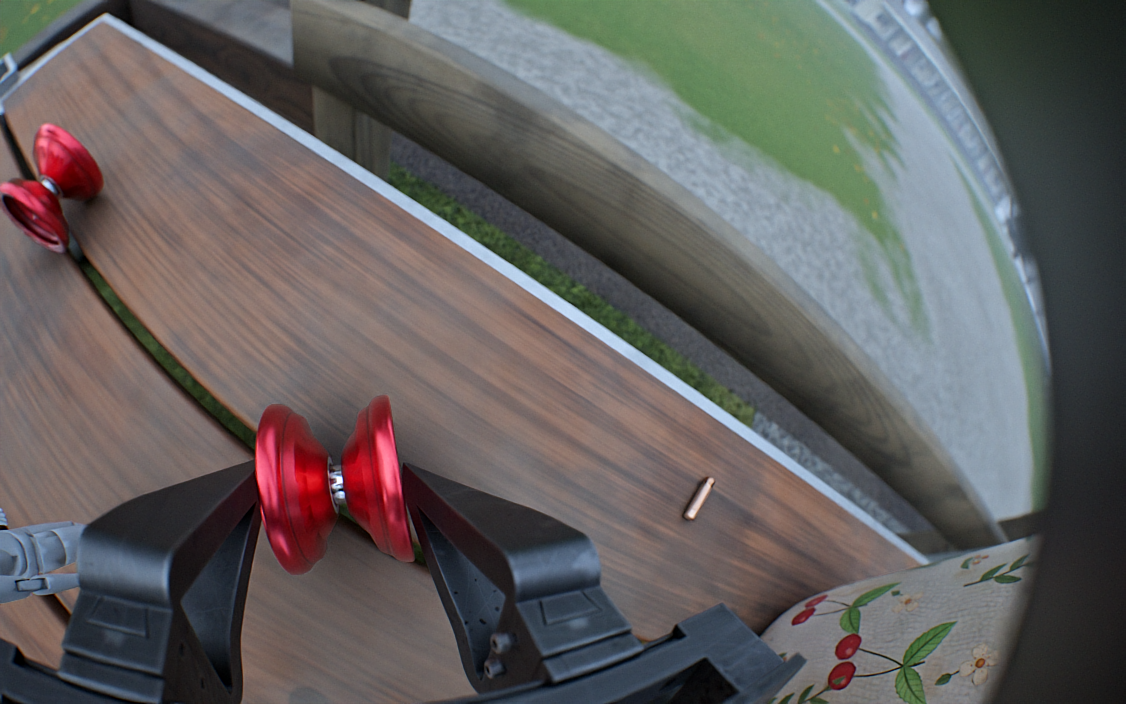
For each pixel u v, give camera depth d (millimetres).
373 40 337
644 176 364
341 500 112
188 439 117
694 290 443
